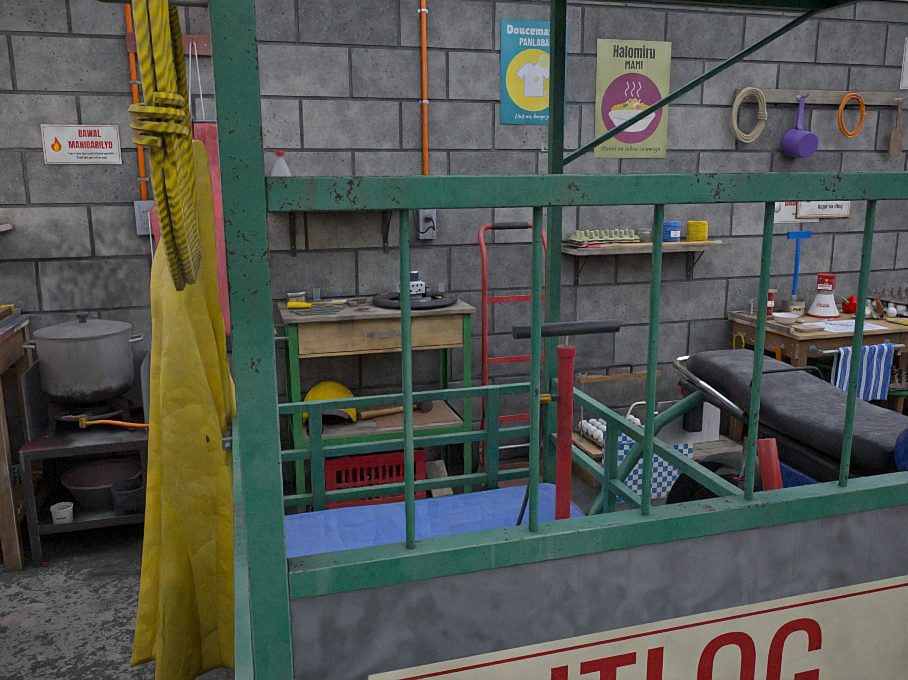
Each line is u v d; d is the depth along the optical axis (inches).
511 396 138.36
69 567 102.89
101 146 111.87
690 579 27.91
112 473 117.48
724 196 25.03
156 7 17.78
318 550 65.77
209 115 115.27
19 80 107.57
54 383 101.54
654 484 122.83
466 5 122.63
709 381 74.24
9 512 100.27
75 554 106.42
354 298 120.12
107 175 113.01
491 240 131.74
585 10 128.26
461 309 115.14
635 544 26.74
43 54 107.76
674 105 136.35
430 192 22.29
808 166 146.36
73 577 100.32
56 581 99.36
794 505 28.39
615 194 23.93
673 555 27.48
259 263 21.34
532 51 127.00
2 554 106.56
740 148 141.53
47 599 95.14
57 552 107.02
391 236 126.57
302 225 122.20
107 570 102.04
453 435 78.56
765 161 143.48
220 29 19.91
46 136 109.65
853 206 151.01
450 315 115.54
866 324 137.54
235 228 20.98
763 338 26.95
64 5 107.31
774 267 148.65
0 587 97.99
